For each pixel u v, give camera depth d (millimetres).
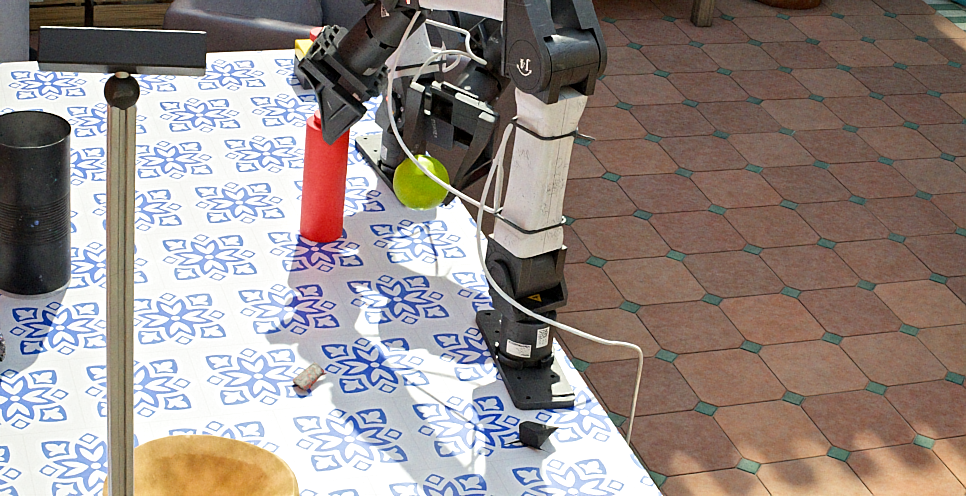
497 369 2069
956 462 3485
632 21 5398
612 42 5227
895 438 3540
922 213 4468
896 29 5631
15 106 2527
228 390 1963
